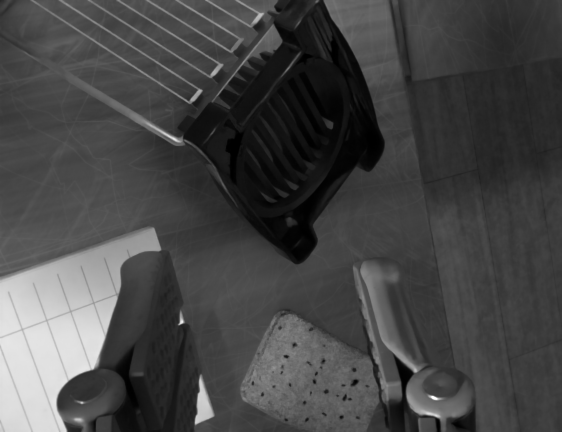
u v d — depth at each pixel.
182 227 0.331
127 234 0.318
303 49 0.276
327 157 0.335
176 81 0.325
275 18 0.272
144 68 0.320
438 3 0.332
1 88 0.300
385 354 0.178
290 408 0.351
